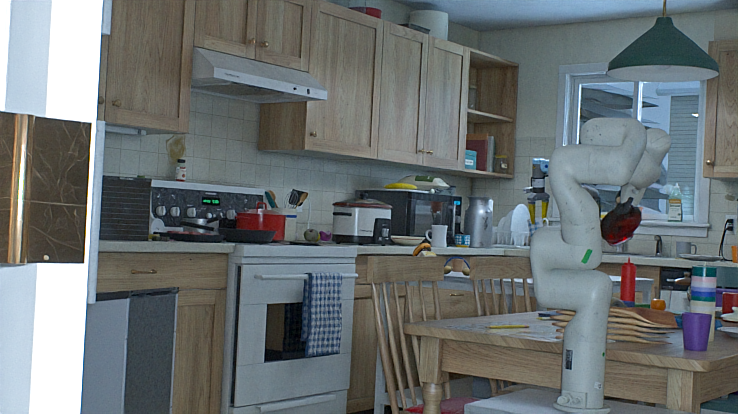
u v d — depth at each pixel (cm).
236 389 409.0
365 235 493.1
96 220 185.6
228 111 494.4
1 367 64.4
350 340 468.1
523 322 296.3
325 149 505.7
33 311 61.7
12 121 59.5
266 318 434.4
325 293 441.8
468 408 223.0
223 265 411.9
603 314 221.8
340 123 515.9
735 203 573.1
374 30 536.7
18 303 63.1
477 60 647.2
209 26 440.8
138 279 376.6
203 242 405.3
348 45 519.3
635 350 237.7
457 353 270.9
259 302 418.1
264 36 467.7
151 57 415.2
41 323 61.8
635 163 213.6
